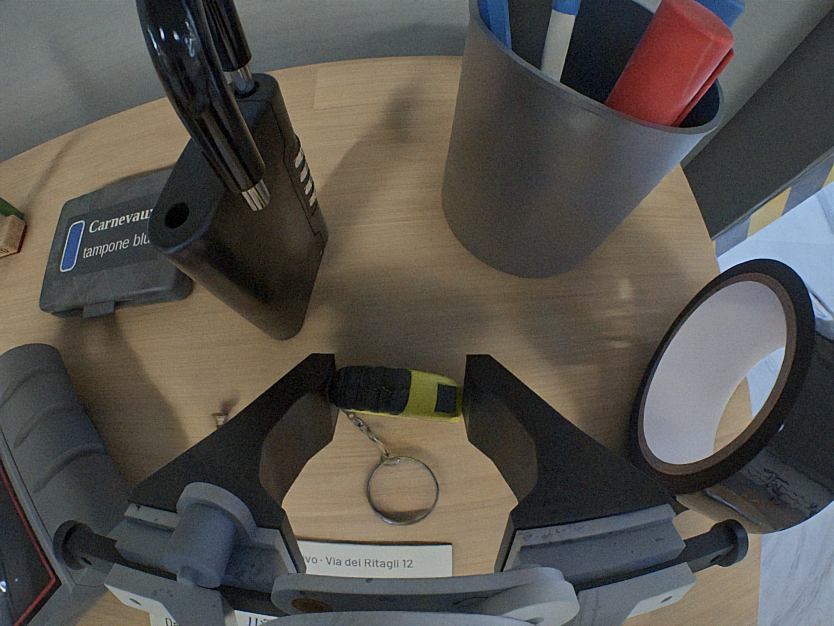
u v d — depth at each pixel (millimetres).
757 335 132
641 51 64
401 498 145
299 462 114
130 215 152
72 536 57
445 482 148
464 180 138
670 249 186
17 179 175
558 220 124
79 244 146
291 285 137
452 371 161
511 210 128
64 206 152
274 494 94
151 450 140
